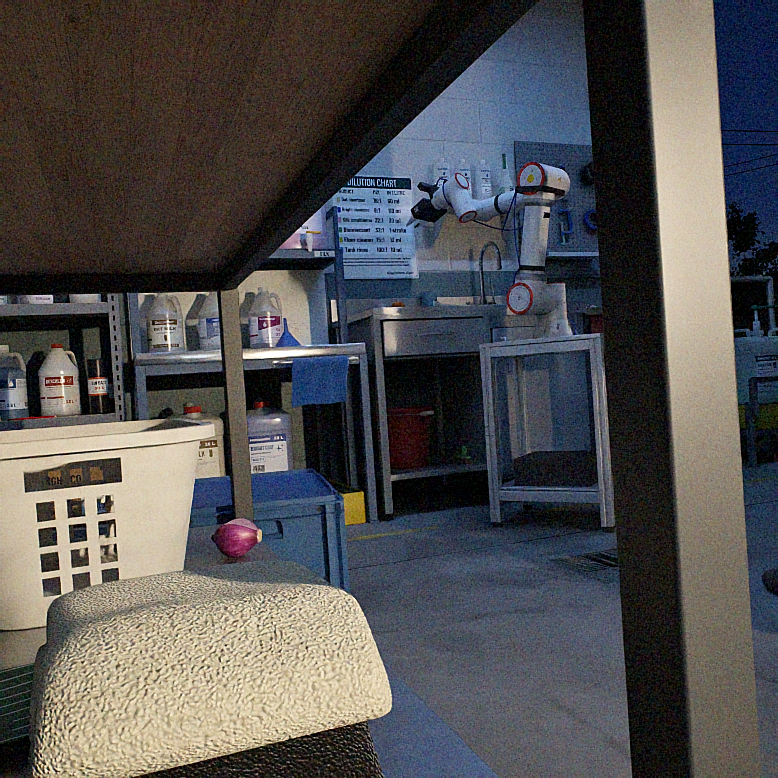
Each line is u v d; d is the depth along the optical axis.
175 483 0.955
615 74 0.313
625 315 0.317
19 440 1.259
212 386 3.334
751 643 0.311
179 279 1.490
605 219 0.325
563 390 3.281
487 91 3.856
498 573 2.094
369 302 3.590
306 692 0.335
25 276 1.390
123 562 0.927
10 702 0.655
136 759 0.305
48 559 1.242
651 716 0.318
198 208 0.980
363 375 2.958
